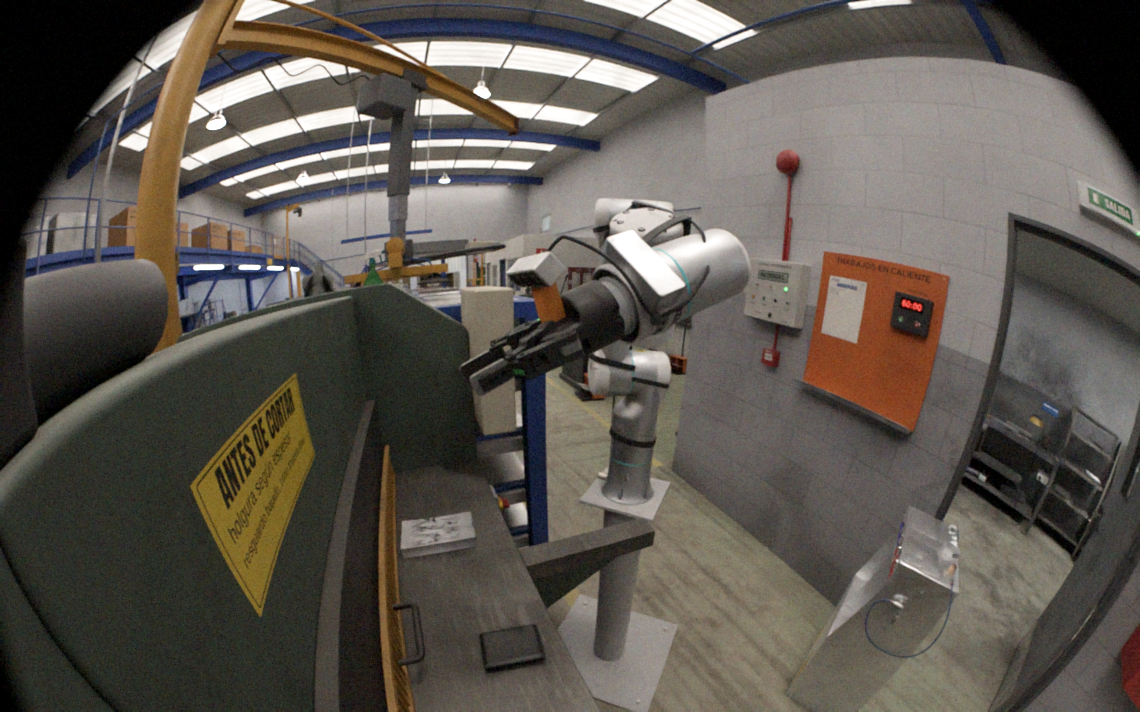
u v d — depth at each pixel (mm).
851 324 1415
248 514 226
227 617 161
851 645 1062
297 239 12023
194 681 104
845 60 2454
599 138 9300
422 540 801
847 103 906
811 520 1881
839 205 1245
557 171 12548
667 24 3033
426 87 1272
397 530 868
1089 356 1417
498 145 9644
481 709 502
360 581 476
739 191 1741
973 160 557
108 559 64
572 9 2750
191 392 152
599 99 6423
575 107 6936
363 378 938
